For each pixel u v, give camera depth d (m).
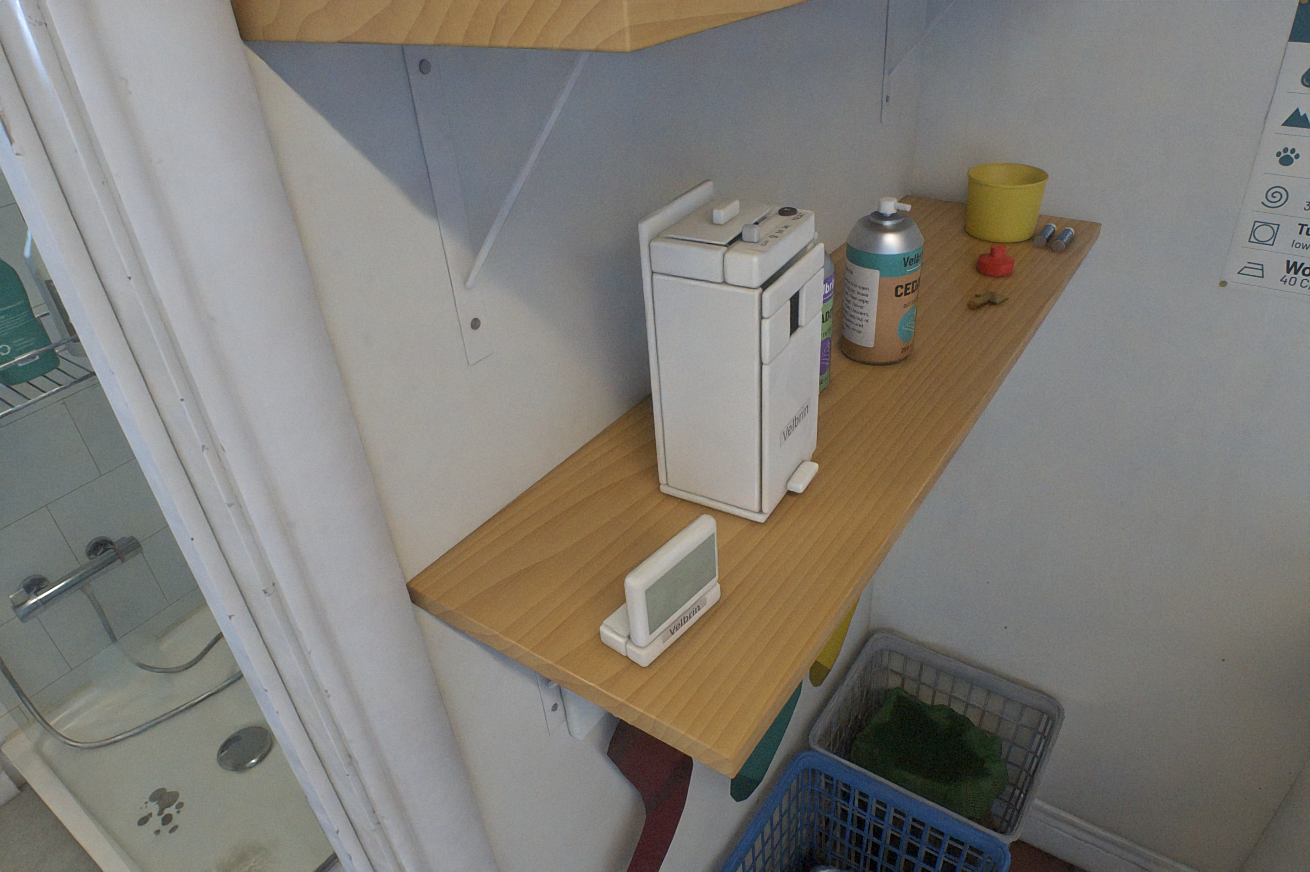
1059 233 0.988
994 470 1.287
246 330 0.398
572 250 0.602
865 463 0.631
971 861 1.428
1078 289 1.083
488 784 0.697
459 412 0.553
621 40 0.260
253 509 0.433
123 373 0.402
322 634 0.491
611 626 0.489
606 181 0.612
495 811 0.717
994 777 1.373
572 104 0.561
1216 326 1.007
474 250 0.525
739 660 0.481
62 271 0.374
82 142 0.331
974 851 1.385
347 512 0.475
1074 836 1.547
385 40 0.319
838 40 0.852
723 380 0.532
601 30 0.262
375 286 0.471
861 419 0.681
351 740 0.537
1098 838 1.518
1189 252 0.986
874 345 0.738
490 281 0.544
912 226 0.697
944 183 1.118
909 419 0.677
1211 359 1.029
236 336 0.396
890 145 1.043
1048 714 1.416
